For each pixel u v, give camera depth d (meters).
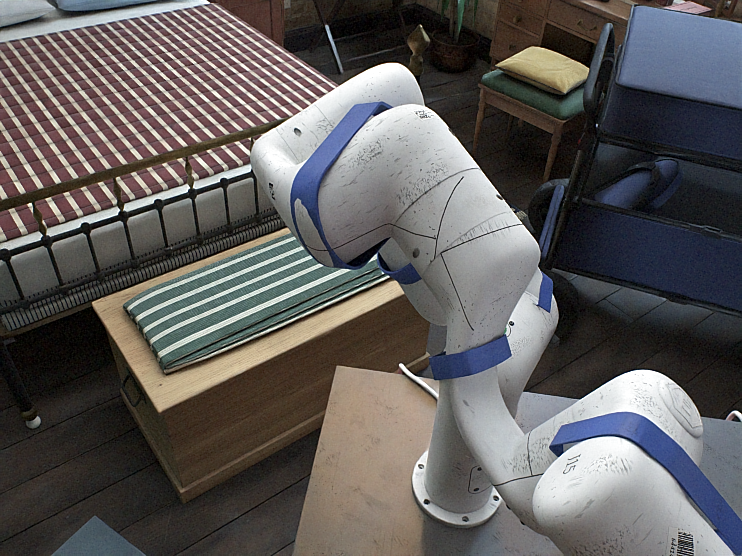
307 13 4.176
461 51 4.025
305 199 0.480
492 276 0.453
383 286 1.969
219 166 2.062
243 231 2.202
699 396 2.294
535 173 3.322
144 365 1.697
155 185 1.967
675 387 0.435
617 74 1.827
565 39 3.427
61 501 1.883
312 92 2.469
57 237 1.744
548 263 2.308
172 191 1.974
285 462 2.015
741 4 2.956
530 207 2.833
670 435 0.401
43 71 2.483
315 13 4.207
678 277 2.223
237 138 1.904
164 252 1.985
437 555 0.848
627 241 2.208
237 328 1.764
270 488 1.948
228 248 2.195
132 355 1.720
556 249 2.262
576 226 2.241
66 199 1.892
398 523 0.878
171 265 2.084
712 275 2.174
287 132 0.583
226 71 2.564
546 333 0.752
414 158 0.477
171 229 1.999
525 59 2.998
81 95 2.359
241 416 1.844
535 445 0.461
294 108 2.369
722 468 0.968
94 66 2.537
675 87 1.772
